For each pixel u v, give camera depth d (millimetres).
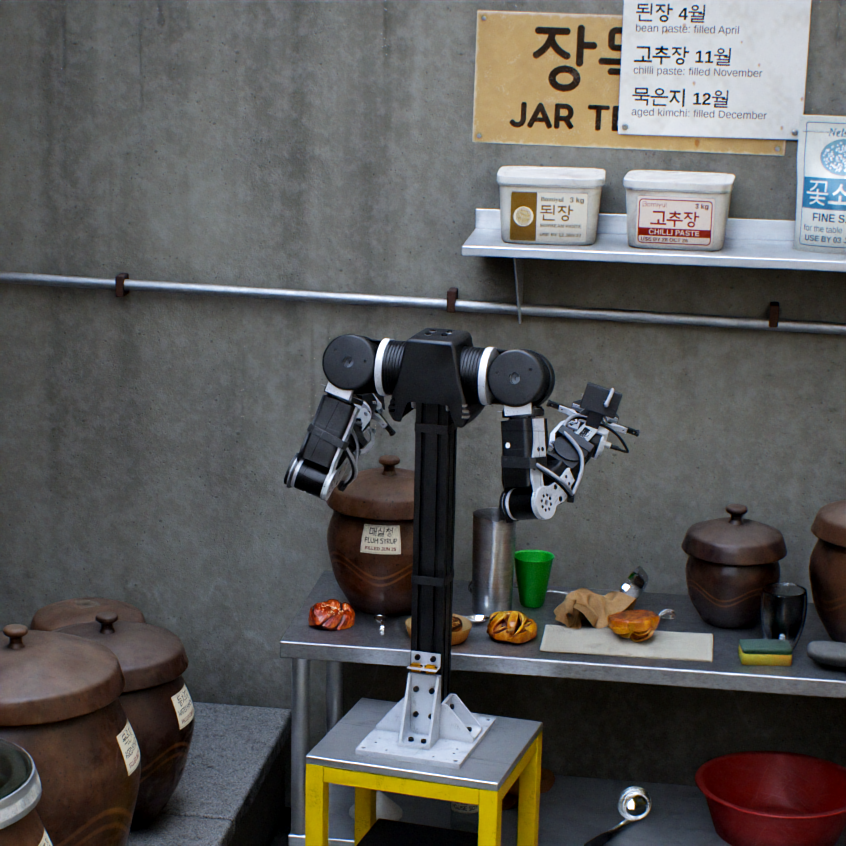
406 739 4215
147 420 4914
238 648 5029
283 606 4981
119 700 3988
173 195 4760
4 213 4837
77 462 4970
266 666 5029
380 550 4508
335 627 4516
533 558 4691
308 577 4952
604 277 4650
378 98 4627
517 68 4558
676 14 4469
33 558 5054
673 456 4731
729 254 4398
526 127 4589
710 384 4674
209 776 4622
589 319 4680
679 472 4739
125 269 4825
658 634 4509
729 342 4642
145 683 4234
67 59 4717
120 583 5034
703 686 4327
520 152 4607
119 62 4700
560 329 4697
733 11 4449
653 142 4553
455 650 4414
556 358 4715
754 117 4499
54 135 4769
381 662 4429
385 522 4510
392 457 4572
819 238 4414
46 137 4773
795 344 4620
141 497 4967
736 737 4883
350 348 4079
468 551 4870
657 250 4432
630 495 4771
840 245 4404
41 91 4747
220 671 5052
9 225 4843
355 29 4595
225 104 4686
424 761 4147
